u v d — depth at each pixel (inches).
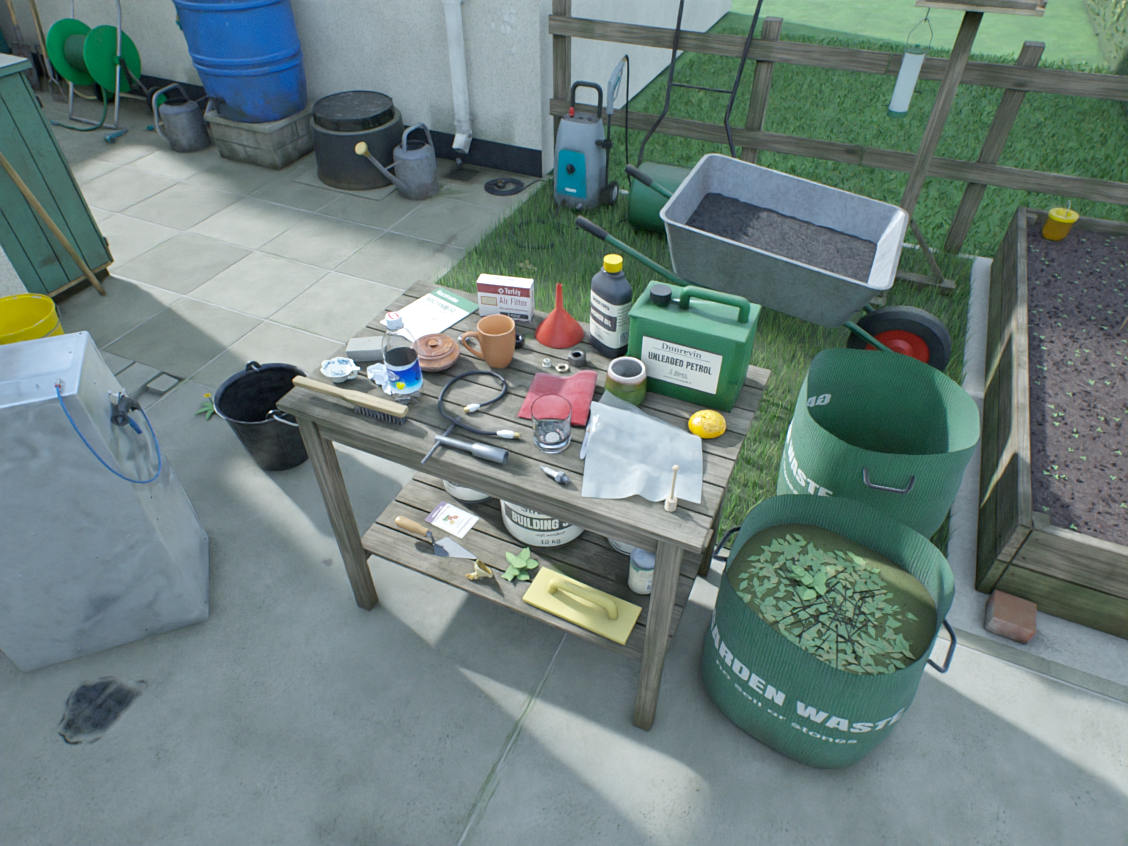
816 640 64.69
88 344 64.98
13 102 111.97
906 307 102.74
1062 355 100.52
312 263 138.84
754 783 68.41
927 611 67.04
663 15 211.84
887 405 92.04
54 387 59.83
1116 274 116.06
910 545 68.62
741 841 64.81
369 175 160.38
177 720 72.95
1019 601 80.25
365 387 64.35
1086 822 66.29
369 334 70.31
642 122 149.83
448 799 67.33
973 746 71.12
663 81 217.72
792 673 61.17
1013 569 80.15
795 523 74.97
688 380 61.23
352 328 122.99
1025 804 67.32
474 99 162.52
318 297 130.06
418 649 78.56
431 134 172.64
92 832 65.59
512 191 161.88
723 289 102.14
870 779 68.76
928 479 76.08
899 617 66.45
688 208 106.89
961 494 95.37
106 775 69.15
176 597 77.54
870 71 127.70
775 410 107.28
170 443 102.26
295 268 137.47
